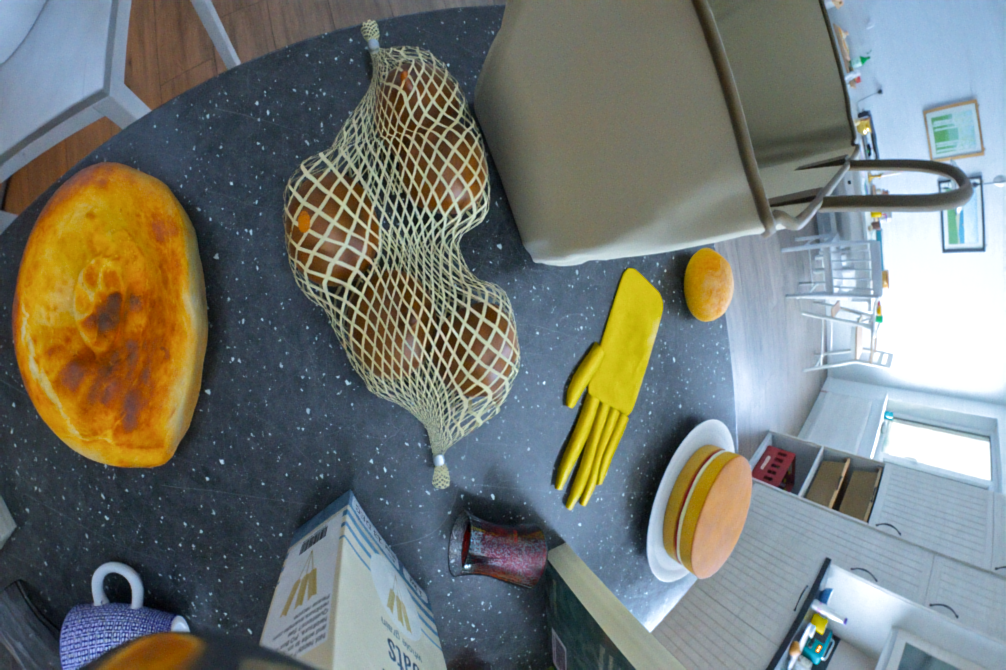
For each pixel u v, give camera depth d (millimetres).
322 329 254
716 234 124
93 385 143
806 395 2782
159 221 162
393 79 199
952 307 1562
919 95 1343
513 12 170
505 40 195
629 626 240
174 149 187
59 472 142
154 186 161
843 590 1141
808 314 2520
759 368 2193
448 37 277
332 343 258
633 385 385
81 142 572
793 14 206
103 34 145
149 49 653
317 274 192
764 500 1855
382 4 1011
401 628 197
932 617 616
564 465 350
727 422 496
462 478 310
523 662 357
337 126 245
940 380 1779
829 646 1162
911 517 1018
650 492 422
